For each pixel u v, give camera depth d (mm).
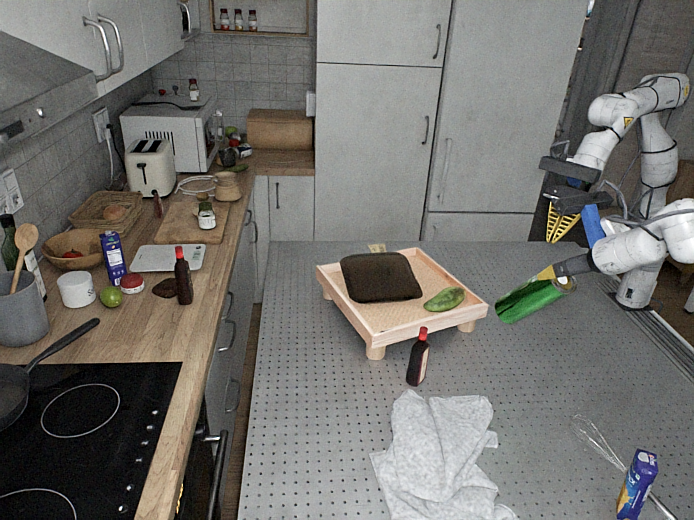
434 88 2356
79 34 1102
